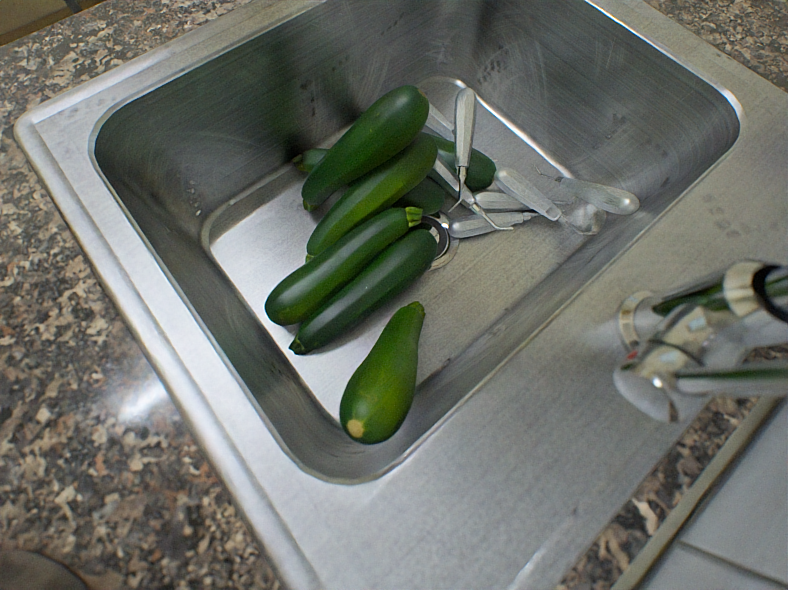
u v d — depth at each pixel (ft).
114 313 0.815
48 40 1.108
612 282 0.852
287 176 1.608
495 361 0.843
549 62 1.427
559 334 0.807
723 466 0.777
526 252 1.497
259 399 0.785
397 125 1.097
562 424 0.741
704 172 0.981
